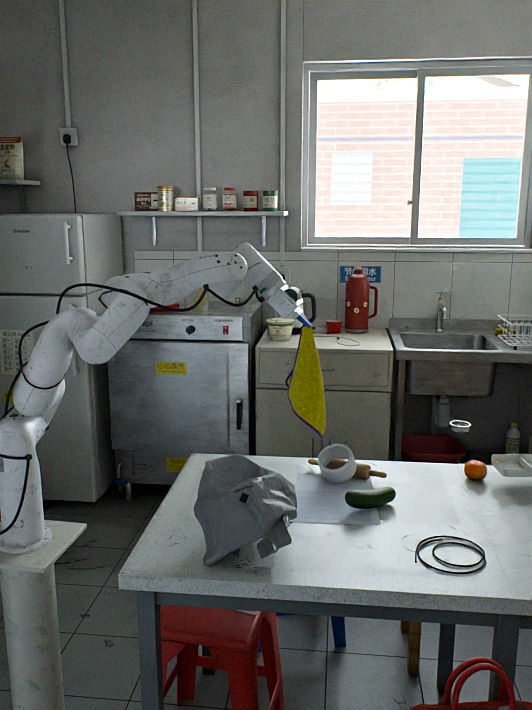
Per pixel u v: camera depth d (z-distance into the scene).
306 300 3.625
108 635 2.363
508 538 1.535
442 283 3.525
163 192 3.383
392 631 2.384
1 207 3.712
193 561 1.436
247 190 3.541
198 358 3.160
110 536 3.070
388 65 3.378
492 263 3.474
